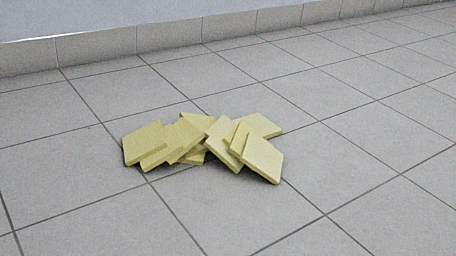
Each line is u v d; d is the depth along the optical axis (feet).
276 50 3.885
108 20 3.217
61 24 3.018
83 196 2.020
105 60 3.354
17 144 2.319
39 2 2.856
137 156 2.228
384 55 4.036
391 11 5.432
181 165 2.295
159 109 2.782
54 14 2.954
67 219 1.886
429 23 5.121
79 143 2.380
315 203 2.132
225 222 1.961
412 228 2.043
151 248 1.791
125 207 1.984
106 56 3.350
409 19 5.190
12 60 2.932
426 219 2.107
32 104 2.688
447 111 3.148
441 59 4.088
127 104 2.799
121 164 2.254
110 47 3.332
